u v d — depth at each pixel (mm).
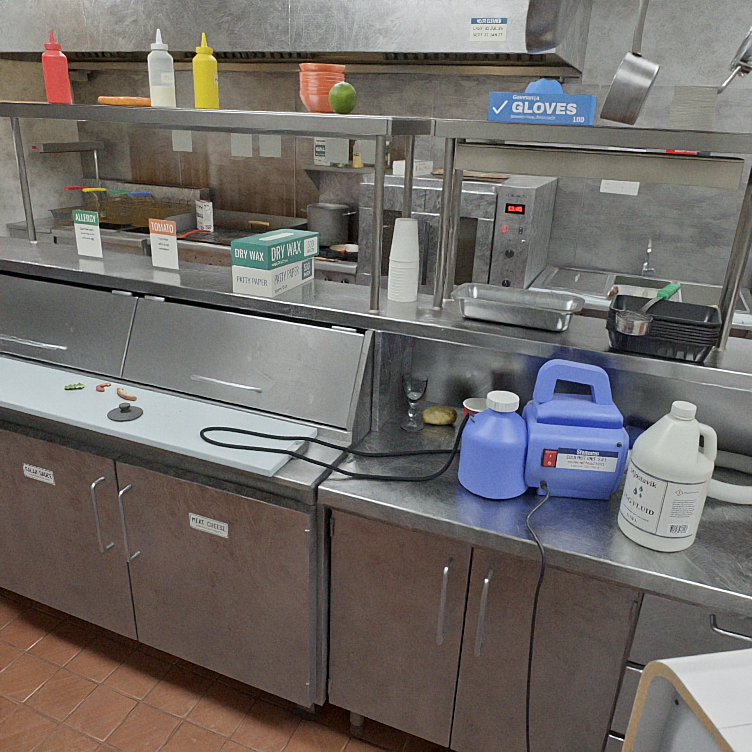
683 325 1413
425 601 1601
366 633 1713
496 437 1443
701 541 1380
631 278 3887
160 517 1772
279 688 1823
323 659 1788
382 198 1612
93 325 2000
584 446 1416
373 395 1767
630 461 1360
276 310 1794
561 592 1446
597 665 1474
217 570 1756
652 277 3895
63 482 1883
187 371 1872
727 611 1246
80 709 1991
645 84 1634
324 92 1694
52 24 3655
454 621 1588
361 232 3673
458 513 1445
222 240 4323
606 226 3945
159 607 1907
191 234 4487
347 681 1802
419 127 1686
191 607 1850
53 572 2054
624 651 1435
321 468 1569
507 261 3415
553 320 1590
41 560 2057
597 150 1517
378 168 1582
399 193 3514
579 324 1685
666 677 810
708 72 3494
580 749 1572
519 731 1627
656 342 1455
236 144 2035
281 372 1773
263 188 4742
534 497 1518
